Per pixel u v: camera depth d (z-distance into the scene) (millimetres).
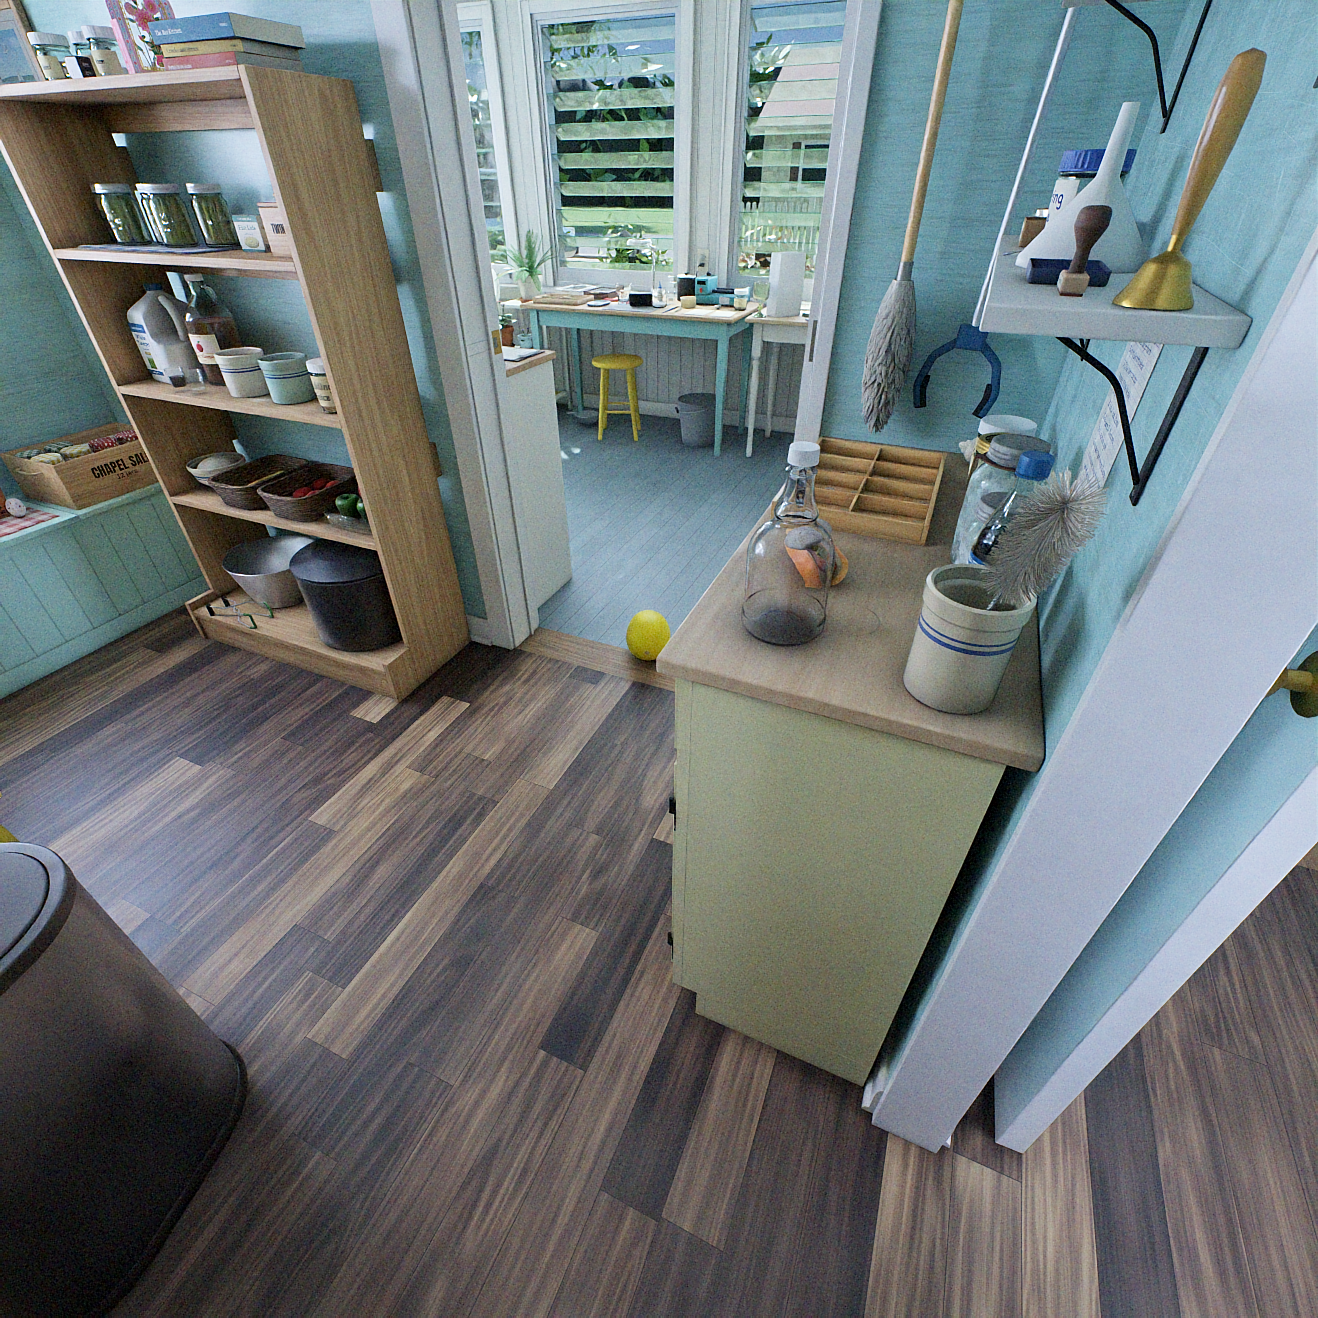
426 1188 1064
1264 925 1433
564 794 1744
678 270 3942
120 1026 901
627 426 4325
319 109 1377
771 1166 1087
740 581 935
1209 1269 983
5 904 809
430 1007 1297
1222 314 442
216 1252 1002
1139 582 505
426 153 1460
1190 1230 1019
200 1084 1057
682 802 941
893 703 717
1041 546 469
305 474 2074
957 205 1154
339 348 1557
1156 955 745
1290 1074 1196
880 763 755
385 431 1743
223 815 1690
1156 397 598
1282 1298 957
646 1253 999
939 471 1188
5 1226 788
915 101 1102
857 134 1143
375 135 1500
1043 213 942
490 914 1460
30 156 1624
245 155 1662
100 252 1641
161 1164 995
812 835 868
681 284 3773
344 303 1540
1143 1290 964
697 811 938
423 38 1373
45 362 2261
